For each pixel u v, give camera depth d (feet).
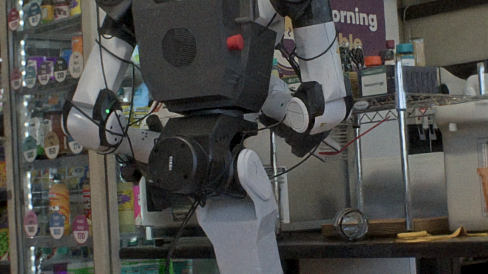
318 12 7.403
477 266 23.976
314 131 7.675
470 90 10.272
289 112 7.643
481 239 7.448
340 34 12.876
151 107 10.570
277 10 7.491
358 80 8.983
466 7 24.278
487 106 8.209
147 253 9.925
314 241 8.898
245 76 7.373
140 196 10.372
